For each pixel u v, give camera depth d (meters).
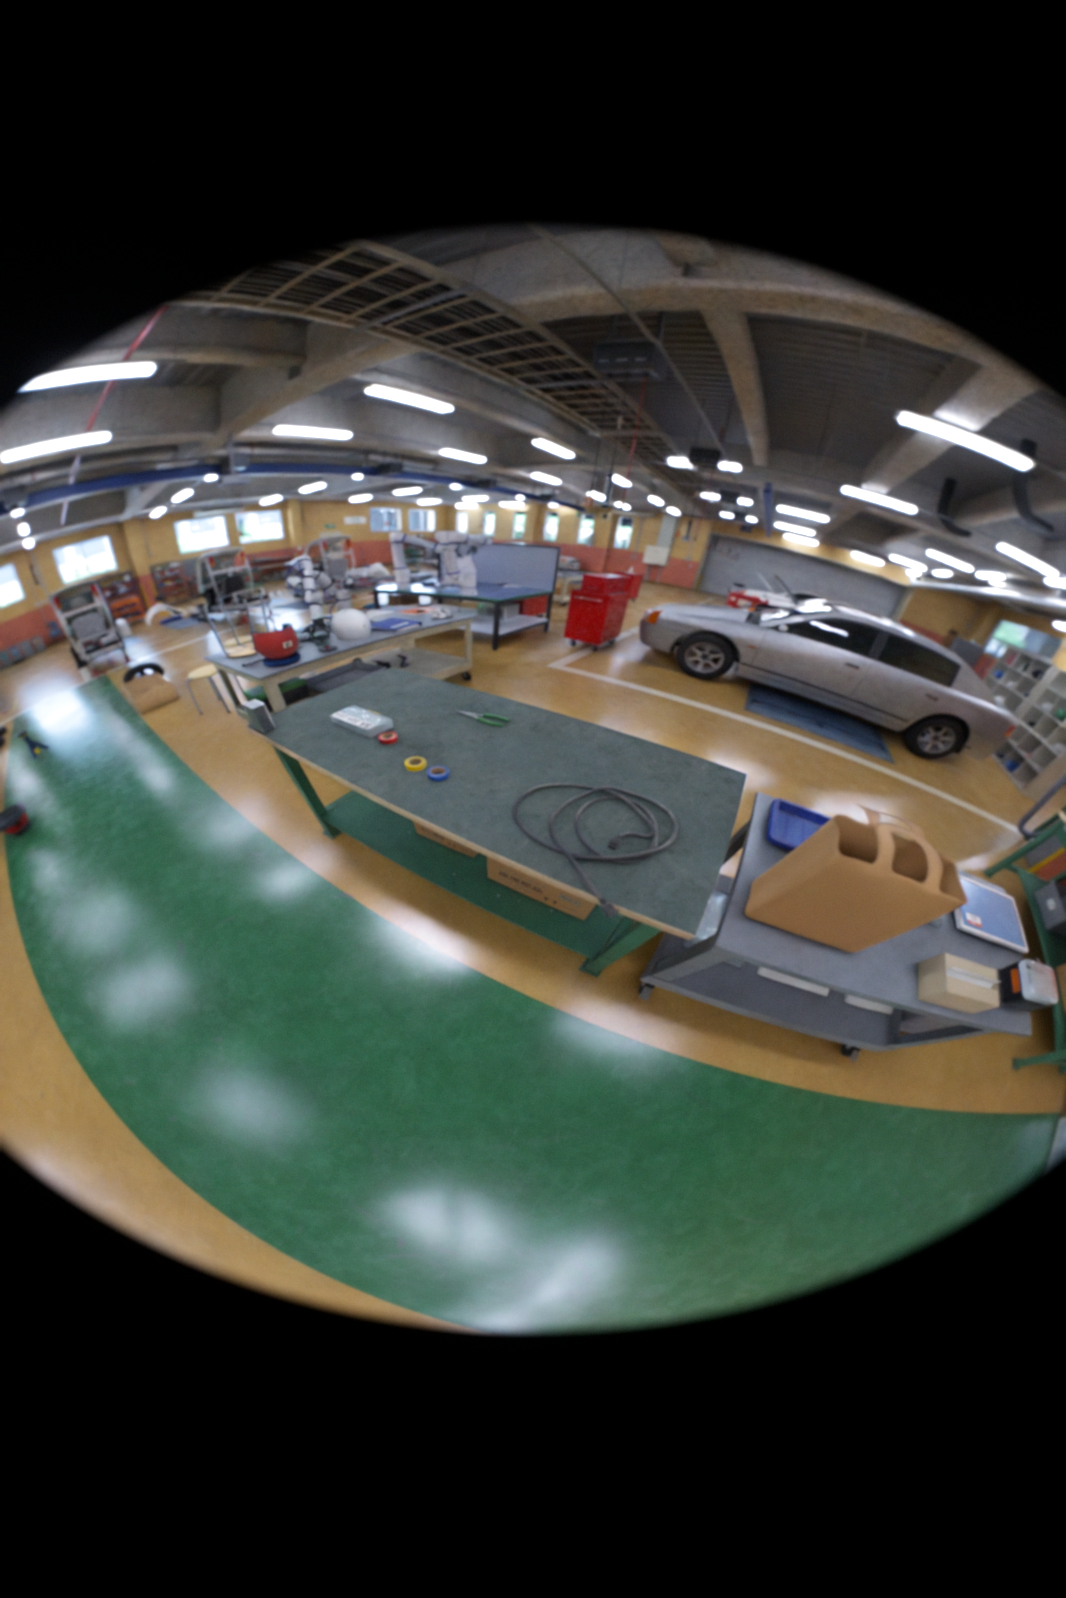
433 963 1.192
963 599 7.702
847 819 0.565
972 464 1.578
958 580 6.263
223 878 1.345
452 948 1.253
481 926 1.345
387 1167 0.534
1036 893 1.225
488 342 1.068
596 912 1.250
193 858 1.397
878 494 2.966
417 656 3.073
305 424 2.879
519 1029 1.012
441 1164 0.572
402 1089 0.785
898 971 0.559
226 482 2.668
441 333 0.900
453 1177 0.534
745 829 1.103
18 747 1.867
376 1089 0.770
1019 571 2.971
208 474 3.064
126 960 0.905
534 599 4.896
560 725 1.207
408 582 3.809
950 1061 0.696
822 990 0.928
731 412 2.647
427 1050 0.916
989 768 3.045
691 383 2.274
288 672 1.718
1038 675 2.622
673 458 3.963
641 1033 1.013
